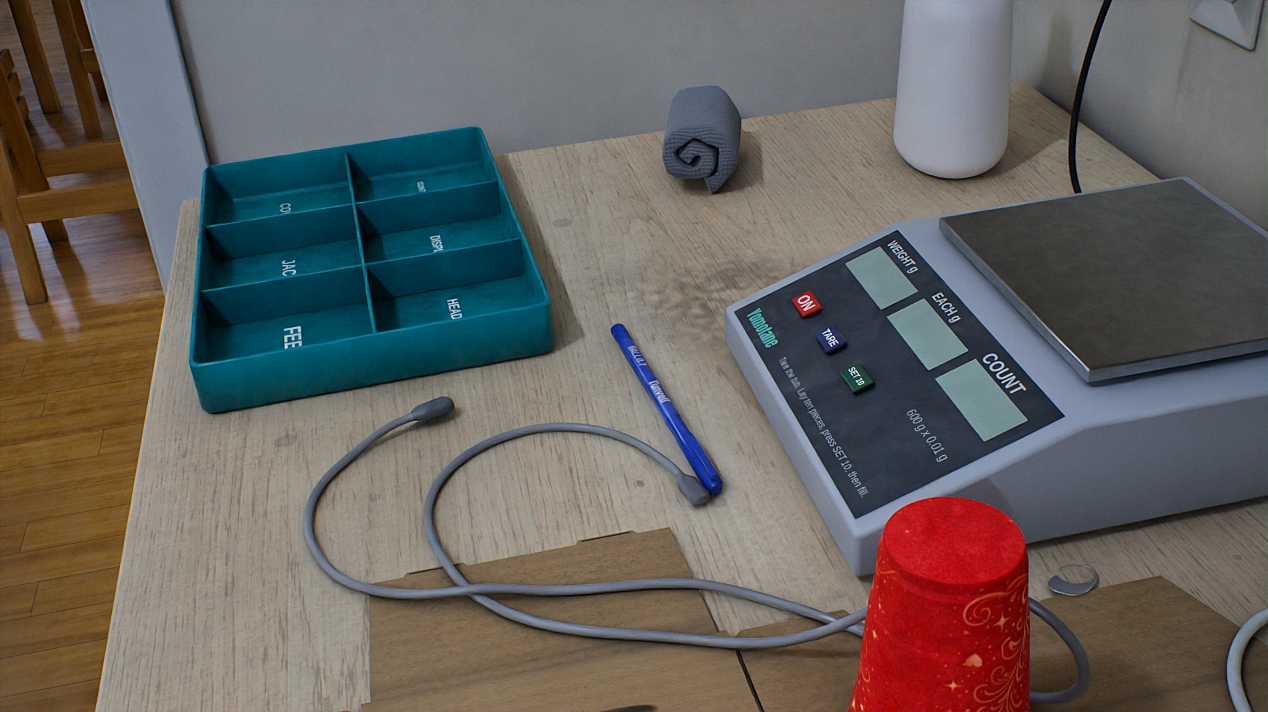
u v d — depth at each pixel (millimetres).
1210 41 894
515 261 883
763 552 641
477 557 652
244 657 603
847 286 749
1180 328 638
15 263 3043
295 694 581
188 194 1110
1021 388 629
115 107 1075
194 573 656
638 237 935
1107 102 1034
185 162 1096
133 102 1063
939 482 605
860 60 1193
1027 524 619
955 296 702
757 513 667
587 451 721
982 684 466
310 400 783
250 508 698
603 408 756
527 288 872
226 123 1100
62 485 2290
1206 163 921
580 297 867
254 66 1082
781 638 571
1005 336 663
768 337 742
